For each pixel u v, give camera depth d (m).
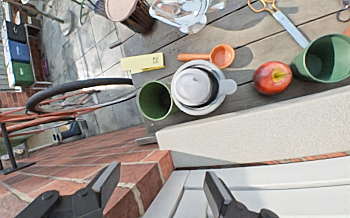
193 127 0.273
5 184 0.363
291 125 0.198
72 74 2.087
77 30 1.894
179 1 0.313
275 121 0.208
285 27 0.268
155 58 0.403
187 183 0.230
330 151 0.177
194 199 0.190
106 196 0.086
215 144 0.257
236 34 0.320
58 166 0.446
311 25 0.250
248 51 0.314
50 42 2.319
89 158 0.448
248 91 0.327
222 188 0.091
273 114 0.208
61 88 0.449
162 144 0.312
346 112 0.163
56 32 2.176
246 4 0.300
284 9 0.267
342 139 0.169
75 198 0.065
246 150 0.234
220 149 0.254
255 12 0.294
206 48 0.357
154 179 0.227
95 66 1.803
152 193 0.212
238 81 0.334
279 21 0.271
